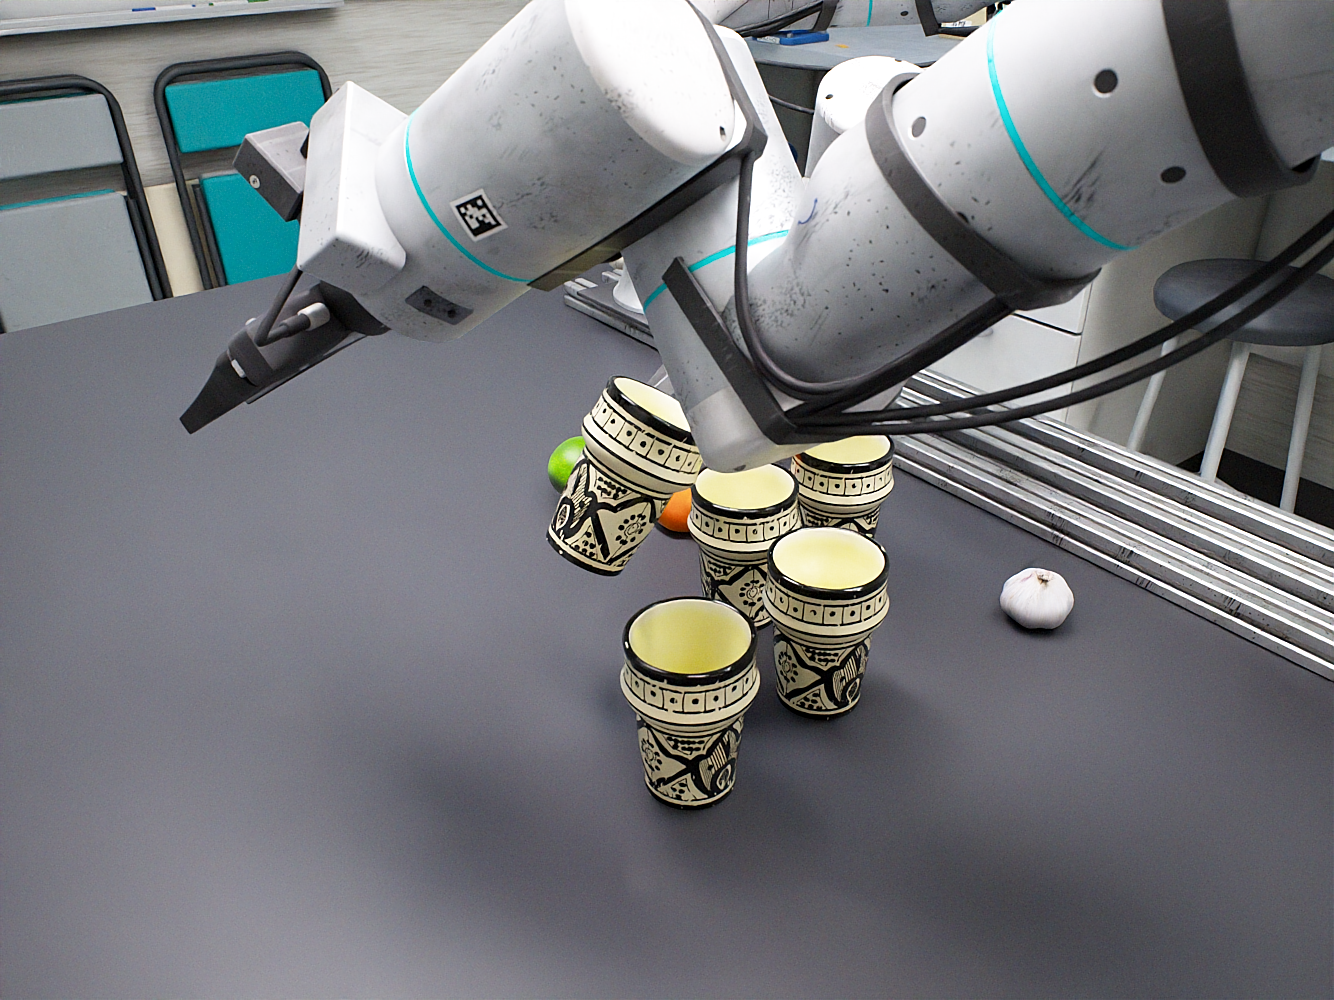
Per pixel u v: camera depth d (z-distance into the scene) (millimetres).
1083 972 575
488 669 799
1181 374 2221
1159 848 647
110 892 628
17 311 2410
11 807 686
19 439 1133
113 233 2483
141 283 2543
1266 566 852
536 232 484
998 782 695
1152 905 611
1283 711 749
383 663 806
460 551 937
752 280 501
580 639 829
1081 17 360
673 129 439
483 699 770
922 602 865
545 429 1138
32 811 683
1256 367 2329
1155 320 2067
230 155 2707
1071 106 366
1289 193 2118
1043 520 941
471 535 959
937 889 623
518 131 451
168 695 778
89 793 695
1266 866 634
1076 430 1054
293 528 973
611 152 445
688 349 527
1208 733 731
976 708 756
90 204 2442
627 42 430
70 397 1222
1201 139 349
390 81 2873
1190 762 708
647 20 446
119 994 570
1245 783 691
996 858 642
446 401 1200
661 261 528
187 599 880
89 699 775
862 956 585
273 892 627
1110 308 1951
